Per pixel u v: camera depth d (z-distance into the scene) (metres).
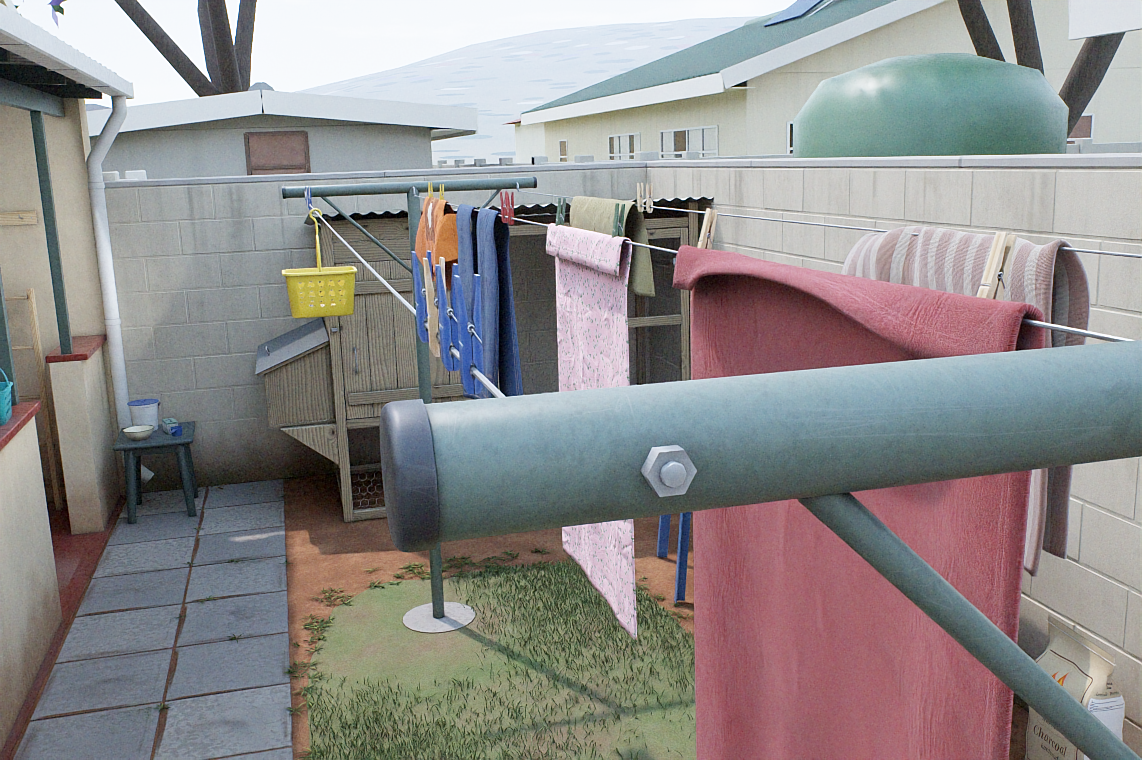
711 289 1.312
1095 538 3.149
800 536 1.140
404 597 4.620
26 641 3.905
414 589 4.703
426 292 0.782
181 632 4.345
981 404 0.353
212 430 6.288
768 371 1.189
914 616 0.938
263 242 6.159
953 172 3.658
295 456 6.442
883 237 1.615
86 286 5.962
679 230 5.775
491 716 3.608
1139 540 2.983
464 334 0.645
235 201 6.080
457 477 0.310
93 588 4.835
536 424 0.320
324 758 3.386
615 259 1.628
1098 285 3.055
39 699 3.828
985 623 0.388
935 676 0.891
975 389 0.354
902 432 0.345
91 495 5.550
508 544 5.221
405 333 5.507
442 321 0.721
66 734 3.582
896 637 0.979
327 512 5.796
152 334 6.103
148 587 4.826
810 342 1.084
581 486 0.320
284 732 3.548
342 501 5.625
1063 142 5.397
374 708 3.626
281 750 3.441
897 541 0.372
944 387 0.352
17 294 5.880
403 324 5.495
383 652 4.107
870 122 5.239
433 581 4.349
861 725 1.065
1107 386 0.365
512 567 4.901
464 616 4.391
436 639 4.204
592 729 3.504
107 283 5.887
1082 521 3.198
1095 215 3.039
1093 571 3.171
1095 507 3.141
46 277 5.901
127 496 5.678
